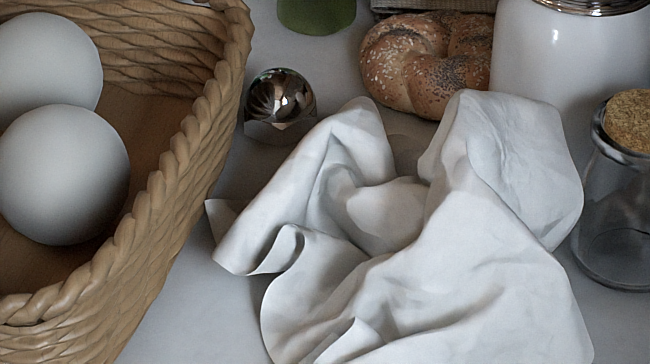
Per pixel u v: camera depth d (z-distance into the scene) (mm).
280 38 876
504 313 624
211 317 692
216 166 743
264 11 899
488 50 823
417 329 645
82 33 764
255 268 679
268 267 676
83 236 697
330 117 699
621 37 707
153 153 775
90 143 684
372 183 702
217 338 681
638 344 683
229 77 709
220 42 781
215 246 731
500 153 658
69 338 610
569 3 697
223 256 674
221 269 718
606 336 687
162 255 680
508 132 671
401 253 627
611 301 706
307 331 659
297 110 786
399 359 623
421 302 635
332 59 860
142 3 792
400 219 683
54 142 678
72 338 611
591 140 739
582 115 728
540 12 709
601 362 674
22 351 608
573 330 641
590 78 715
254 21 890
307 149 692
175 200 681
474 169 645
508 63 739
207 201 739
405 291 635
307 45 871
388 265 631
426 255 623
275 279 682
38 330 592
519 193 665
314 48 869
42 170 675
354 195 687
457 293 637
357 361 621
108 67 817
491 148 651
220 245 680
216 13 778
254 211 683
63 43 747
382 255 640
